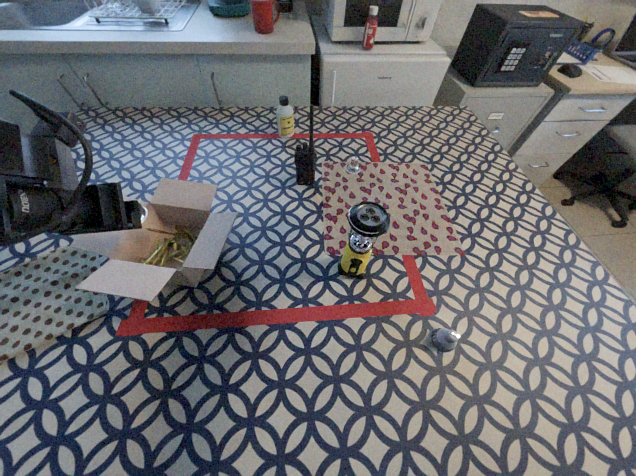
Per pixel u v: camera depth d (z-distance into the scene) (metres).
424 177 0.782
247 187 0.729
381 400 0.432
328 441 0.397
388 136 0.911
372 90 1.070
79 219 0.316
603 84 1.163
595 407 0.437
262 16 0.890
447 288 0.562
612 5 1.407
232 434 0.398
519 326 0.517
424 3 0.956
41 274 0.537
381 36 1.028
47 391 0.422
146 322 0.494
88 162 0.279
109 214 0.340
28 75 0.916
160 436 0.393
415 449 0.395
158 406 0.416
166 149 0.819
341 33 1.001
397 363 0.467
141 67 0.932
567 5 1.386
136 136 0.855
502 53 1.047
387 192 0.736
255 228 0.642
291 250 0.606
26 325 0.472
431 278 0.575
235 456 0.383
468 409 0.429
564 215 1.659
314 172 0.706
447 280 0.574
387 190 0.741
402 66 1.002
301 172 0.688
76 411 0.408
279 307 0.522
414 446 0.397
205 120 0.929
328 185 0.745
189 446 0.387
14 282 0.522
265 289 0.545
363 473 0.377
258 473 0.372
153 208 0.580
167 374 0.443
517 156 1.462
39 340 0.458
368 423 0.413
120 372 0.442
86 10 1.094
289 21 1.038
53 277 0.528
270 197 0.708
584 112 1.255
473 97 1.151
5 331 0.464
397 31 1.020
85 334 0.477
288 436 0.399
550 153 1.469
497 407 0.432
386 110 1.022
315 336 0.491
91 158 0.281
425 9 0.972
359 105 1.119
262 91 1.049
